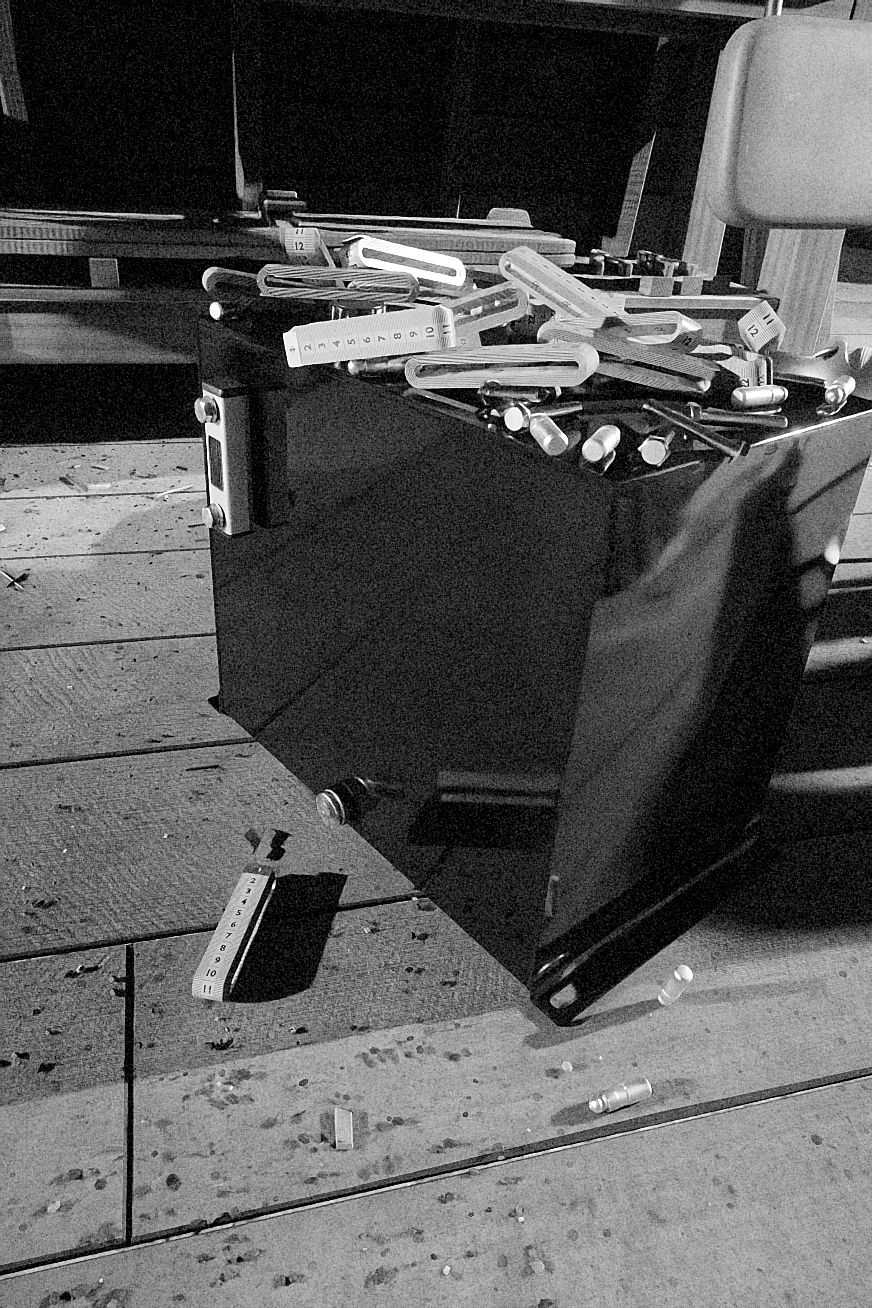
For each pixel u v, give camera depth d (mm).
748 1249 465
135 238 1303
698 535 479
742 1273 455
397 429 520
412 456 517
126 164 1864
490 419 481
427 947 619
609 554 434
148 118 1822
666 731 552
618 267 1707
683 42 1968
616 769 531
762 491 504
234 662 778
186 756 779
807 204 1352
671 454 449
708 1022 581
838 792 790
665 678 522
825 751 840
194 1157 489
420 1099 525
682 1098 535
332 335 530
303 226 1424
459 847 597
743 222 1340
